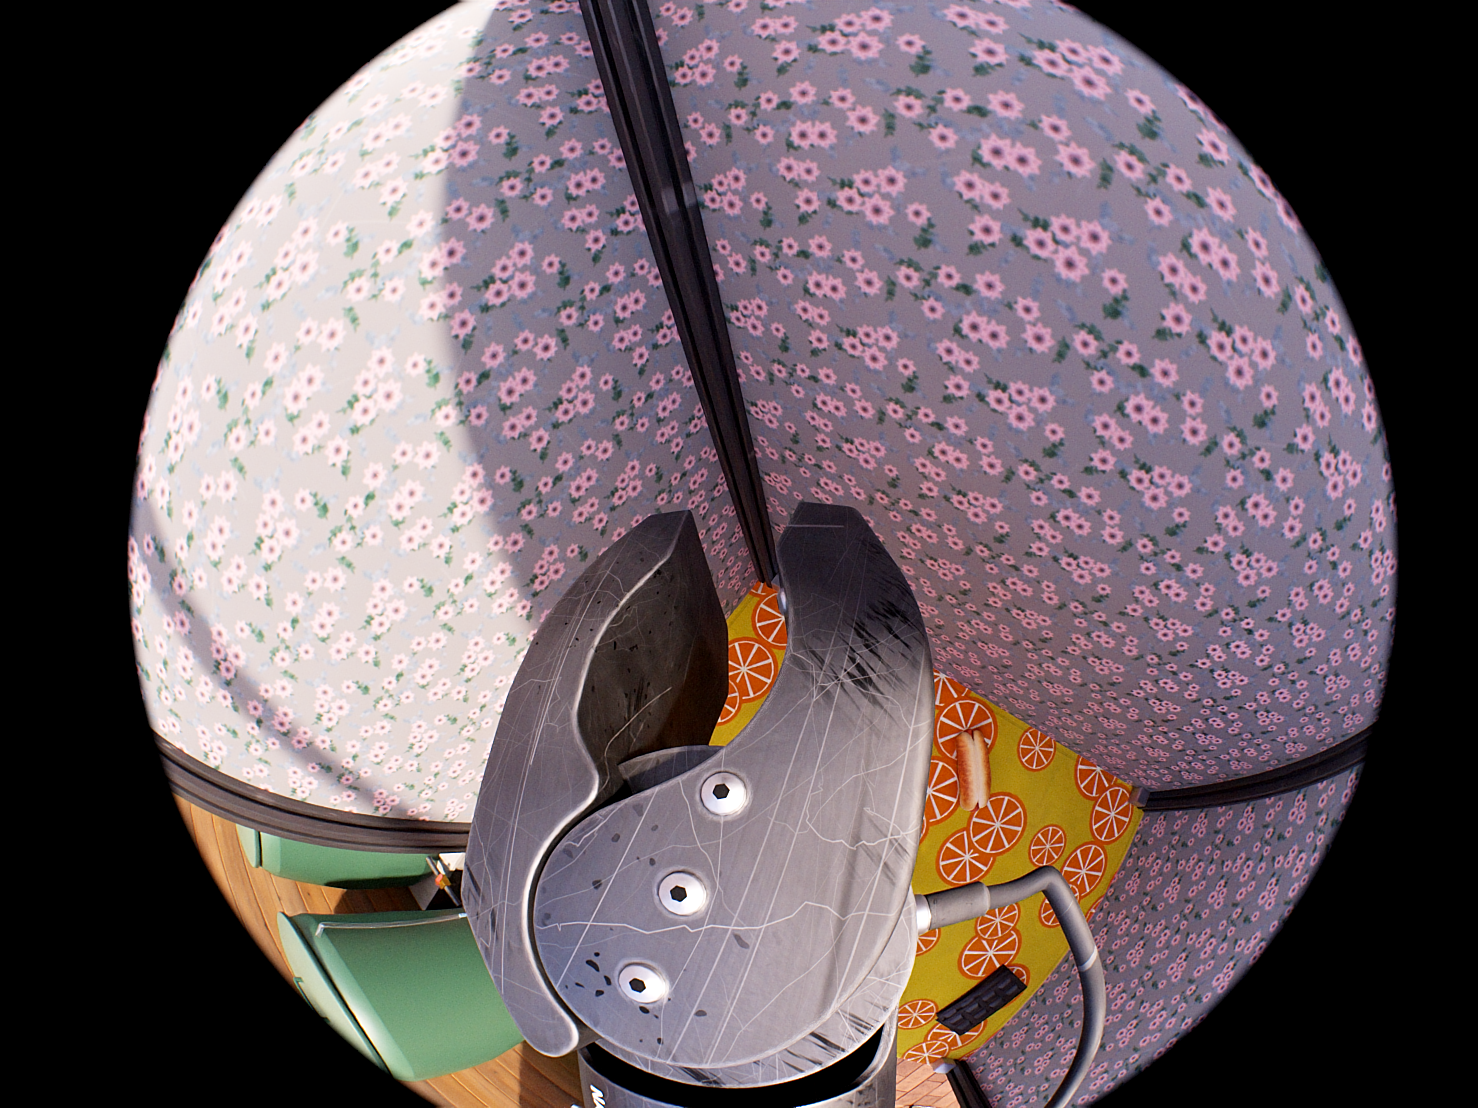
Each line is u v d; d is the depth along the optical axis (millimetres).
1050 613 298
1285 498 68
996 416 206
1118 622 239
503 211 126
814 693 55
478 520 227
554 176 132
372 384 123
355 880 425
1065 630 297
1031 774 453
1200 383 91
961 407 220
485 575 251
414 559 193
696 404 354
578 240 176
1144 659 236
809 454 367
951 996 282
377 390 128
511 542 260
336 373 100
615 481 322
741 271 234
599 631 69
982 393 201
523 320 183
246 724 71
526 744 52
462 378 171
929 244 147
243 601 76
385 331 114
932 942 349
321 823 118
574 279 193
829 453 347
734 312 273
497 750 52
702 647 112
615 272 213
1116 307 104
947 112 77
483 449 207
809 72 83
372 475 146
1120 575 211
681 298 259
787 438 369
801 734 51
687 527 106
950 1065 171
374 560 166
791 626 66
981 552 310
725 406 345
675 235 201
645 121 123
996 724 504
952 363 200
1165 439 127
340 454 122
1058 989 202
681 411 343
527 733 54
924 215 134
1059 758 452
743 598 670
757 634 637
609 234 189
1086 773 426
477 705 287
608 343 244
